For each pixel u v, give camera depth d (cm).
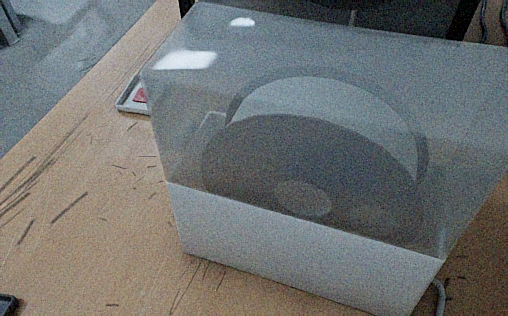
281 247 41.6
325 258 40.2
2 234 52.4
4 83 199.9
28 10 241.9
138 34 81.0
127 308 45.9
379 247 36.1
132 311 45.6
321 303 45.8
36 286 47.9
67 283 48.0
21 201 55.6
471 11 53.1
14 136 177.2
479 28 79.4
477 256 49.3
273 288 46.9
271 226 39.5
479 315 44.9
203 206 41.1
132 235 51.8
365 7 48.0
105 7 244.3
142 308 45.8
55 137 63.1
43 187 57.0
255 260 45.3
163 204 54.7
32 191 56.6
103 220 53.3
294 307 45.5
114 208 54.5
